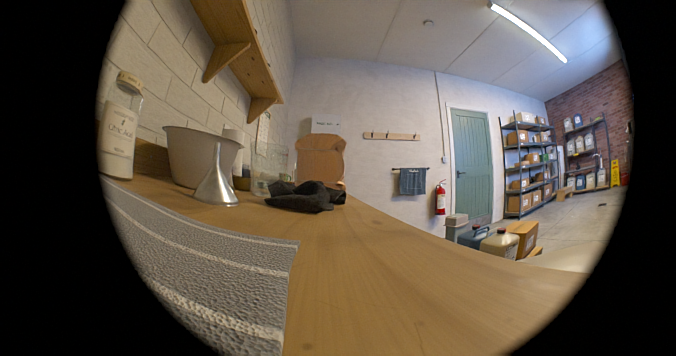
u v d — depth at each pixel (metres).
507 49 2.293
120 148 0.101
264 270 0.071
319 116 2.491
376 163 2.625
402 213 2.506
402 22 2.139
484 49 2.429
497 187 2.890
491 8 1.594
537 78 2.874
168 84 0.365
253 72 0.885
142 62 0.218
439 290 0.064
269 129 1.655
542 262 0.200
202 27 0.483
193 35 0.441
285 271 0.077
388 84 2.963
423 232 0.183
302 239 0.156
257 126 1.357
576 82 2.517
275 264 0.083
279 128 2.103
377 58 2.918
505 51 2.353
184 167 0.284
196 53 0.495
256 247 0.102
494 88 3.464
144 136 0.262
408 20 2.096
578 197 1.928
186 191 0.250
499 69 2.877
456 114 3.072
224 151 0.370
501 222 2.561
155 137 0.317
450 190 2.713
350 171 2.536
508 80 3.192
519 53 2.300
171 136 0.275
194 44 0.465
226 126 0.835
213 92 0.686
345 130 2.664
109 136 0.079
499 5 1.539
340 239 0.168
